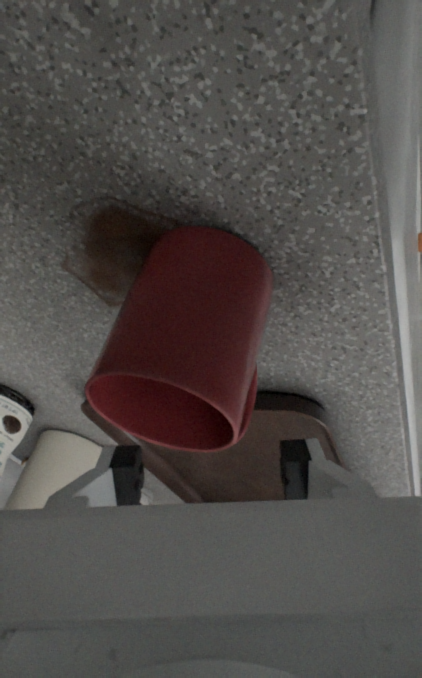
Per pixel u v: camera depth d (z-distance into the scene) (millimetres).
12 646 101
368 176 209
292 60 179
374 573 111
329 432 369
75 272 324
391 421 374
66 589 111
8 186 274
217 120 207
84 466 591
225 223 253
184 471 596
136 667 95
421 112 736
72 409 538
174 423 276
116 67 199
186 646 99
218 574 113
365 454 434
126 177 246
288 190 226
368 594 106
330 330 303
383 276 254
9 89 222
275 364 352
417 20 586
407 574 110
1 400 520
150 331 218
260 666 80
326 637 99
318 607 103
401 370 355
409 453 453
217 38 180
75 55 200
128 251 292
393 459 427
